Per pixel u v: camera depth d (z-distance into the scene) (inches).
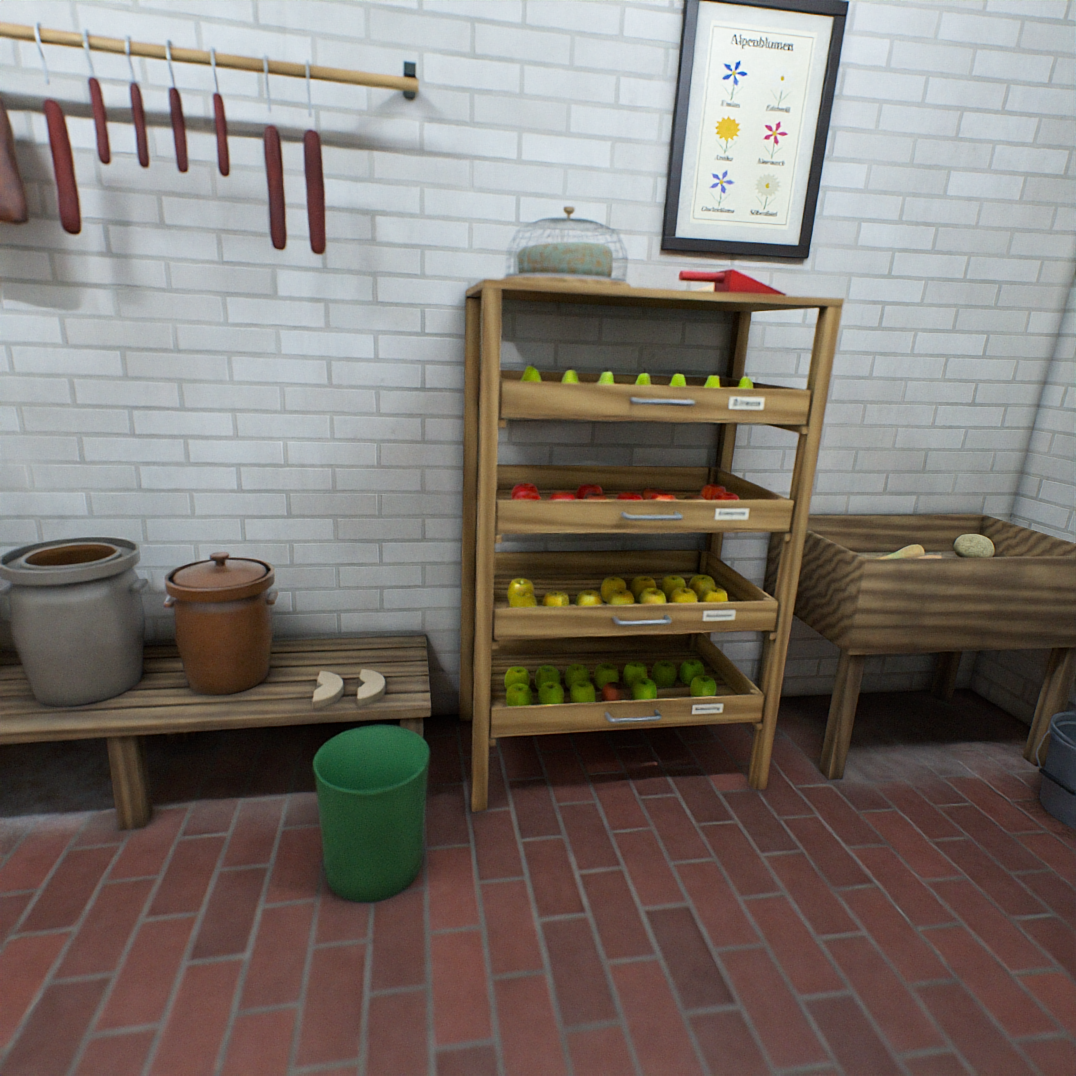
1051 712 85.56
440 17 70.29
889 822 75.89
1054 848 73.59
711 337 84.35
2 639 79.61
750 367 86.30
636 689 78.67
